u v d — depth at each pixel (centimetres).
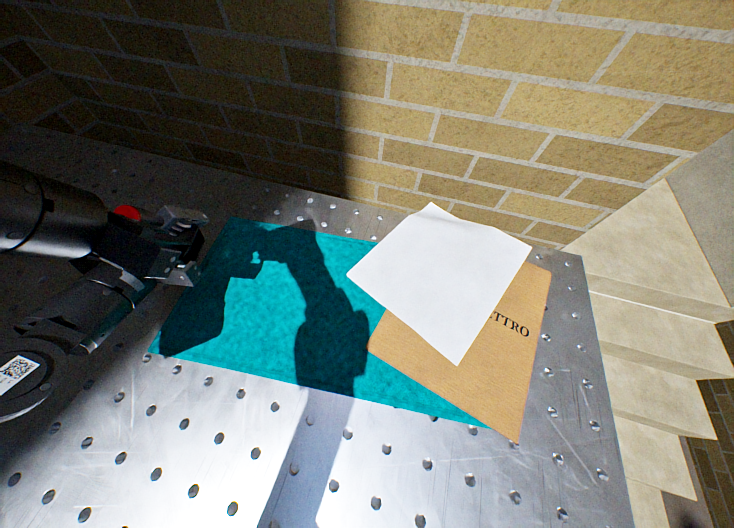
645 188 49.7
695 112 38.1
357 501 26.5
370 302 37.9
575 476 27.9
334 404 31.2
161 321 36.3
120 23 53.1
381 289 38.7
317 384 31.9
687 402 124.3
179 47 53.7
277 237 44.0
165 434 29.3
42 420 29.8
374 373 32.7
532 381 32.9
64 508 25.9
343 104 53.5
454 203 67.6
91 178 51.6
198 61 55.1
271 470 27.7
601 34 34.3
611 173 49.2
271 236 44.1
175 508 26.0
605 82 38.3
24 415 30.6
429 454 28.7
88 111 80.7
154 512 25.8
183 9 47.2
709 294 119.5
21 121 68.2
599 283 128.8
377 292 38.5
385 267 40.7
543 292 39.2
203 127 71.5
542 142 48.1
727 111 37.0
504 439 29.6
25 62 66.2
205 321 35.9
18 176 13.9
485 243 43.4
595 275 124.7
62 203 15.7
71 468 27.6
